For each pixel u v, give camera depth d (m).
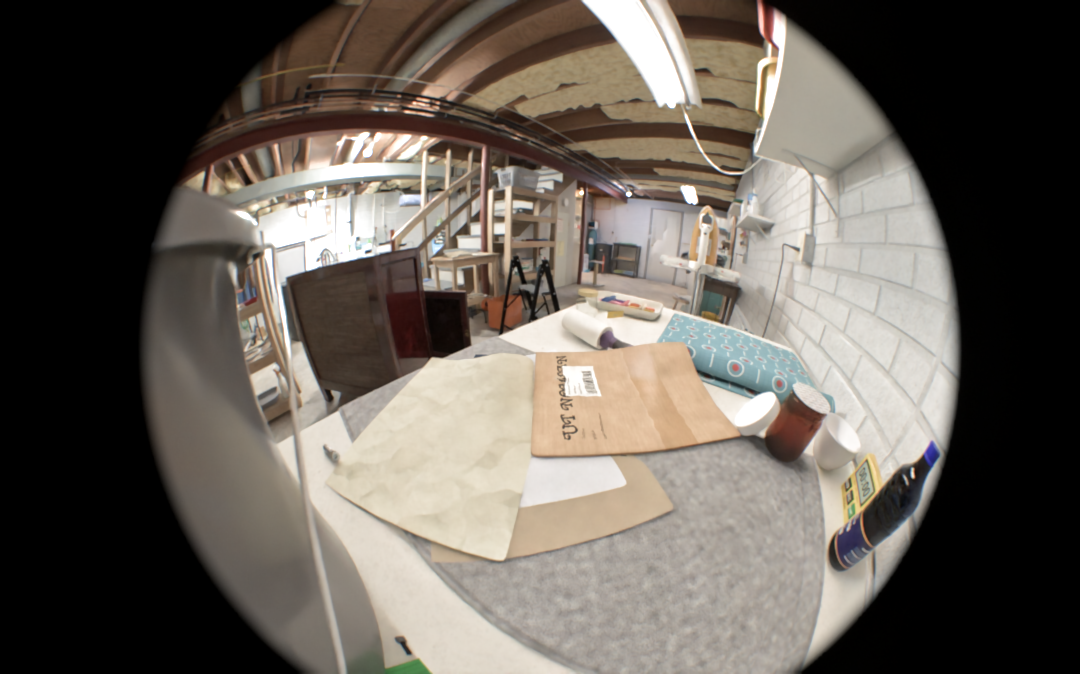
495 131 1.980
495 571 0.124
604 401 0.313
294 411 0.052
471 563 0.127
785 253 0.700
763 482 0.173
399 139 1.788
